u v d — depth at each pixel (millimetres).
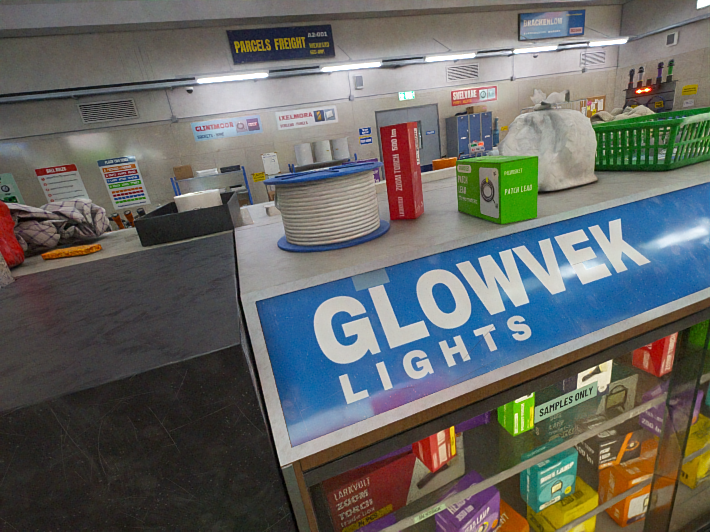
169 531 329
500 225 523
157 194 6785
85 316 419
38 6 5302
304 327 404
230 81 6611
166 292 459
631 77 3527
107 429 285
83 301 475
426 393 396
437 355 415
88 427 280
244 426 326
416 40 7612
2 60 5582
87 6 5481
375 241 542
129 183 6581
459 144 8103
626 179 699
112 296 477
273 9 6300
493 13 8014
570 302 474
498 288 465
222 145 6926
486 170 532
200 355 294
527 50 7847
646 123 705
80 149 6209
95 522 303
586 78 9325
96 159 6323
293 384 378
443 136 8423
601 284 494
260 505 356
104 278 574
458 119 7928
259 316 401
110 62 6025
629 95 3600
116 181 6505
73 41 5798
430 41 7716
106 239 967
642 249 532
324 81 7225
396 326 422
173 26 6098
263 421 331
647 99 3460
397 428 383
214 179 7041
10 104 5751
